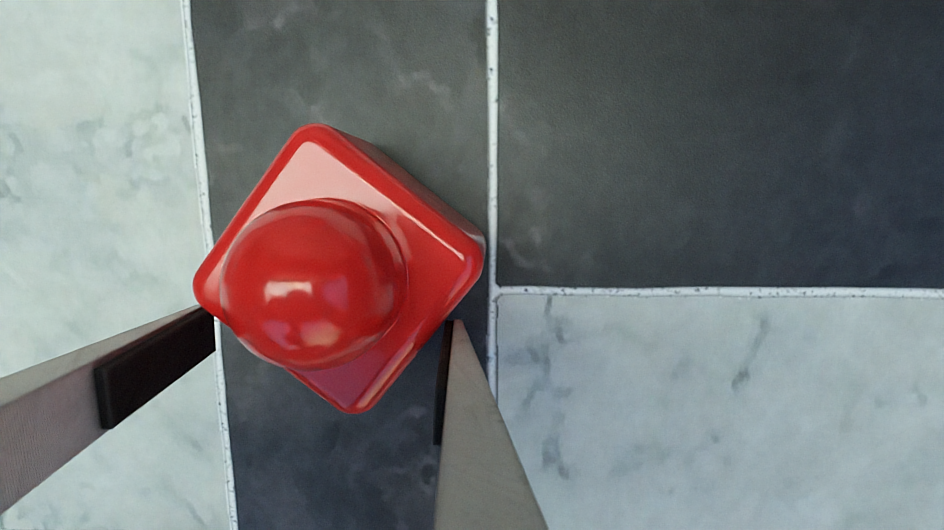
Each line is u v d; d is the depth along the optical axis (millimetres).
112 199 130
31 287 135
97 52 124
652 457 134
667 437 133
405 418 136
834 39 115
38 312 136
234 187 128
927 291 124
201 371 136
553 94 120
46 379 66
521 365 132
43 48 124
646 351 129
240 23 121
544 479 137
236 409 138
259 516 143
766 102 118
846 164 120
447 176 125
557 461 136
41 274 134
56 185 130
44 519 146
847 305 125
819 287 125
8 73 126
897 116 117
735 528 136
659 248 125
